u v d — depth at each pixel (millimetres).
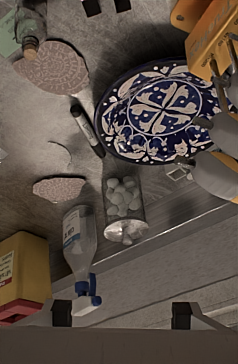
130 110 673
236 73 366
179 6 533
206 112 685
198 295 871
